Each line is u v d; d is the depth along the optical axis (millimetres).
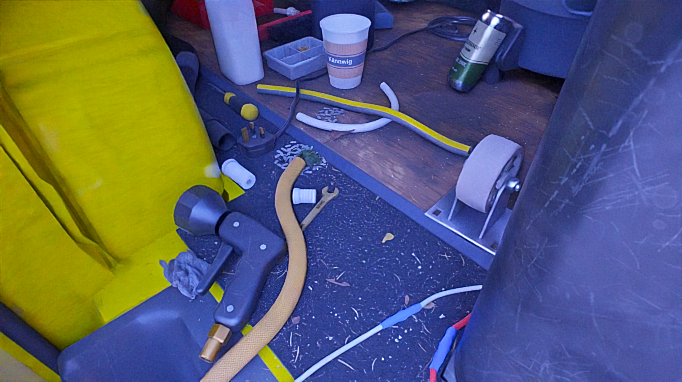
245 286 404
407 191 530
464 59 686
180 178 483
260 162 600
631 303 160
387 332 393
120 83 419
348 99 716
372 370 365
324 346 383
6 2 382
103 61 417
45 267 383
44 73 388
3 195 331
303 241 455
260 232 449
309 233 492
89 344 401
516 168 455
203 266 437
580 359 195
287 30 918
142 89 432
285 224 471
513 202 511
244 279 409
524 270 200
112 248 458
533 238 189
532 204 186
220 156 613
